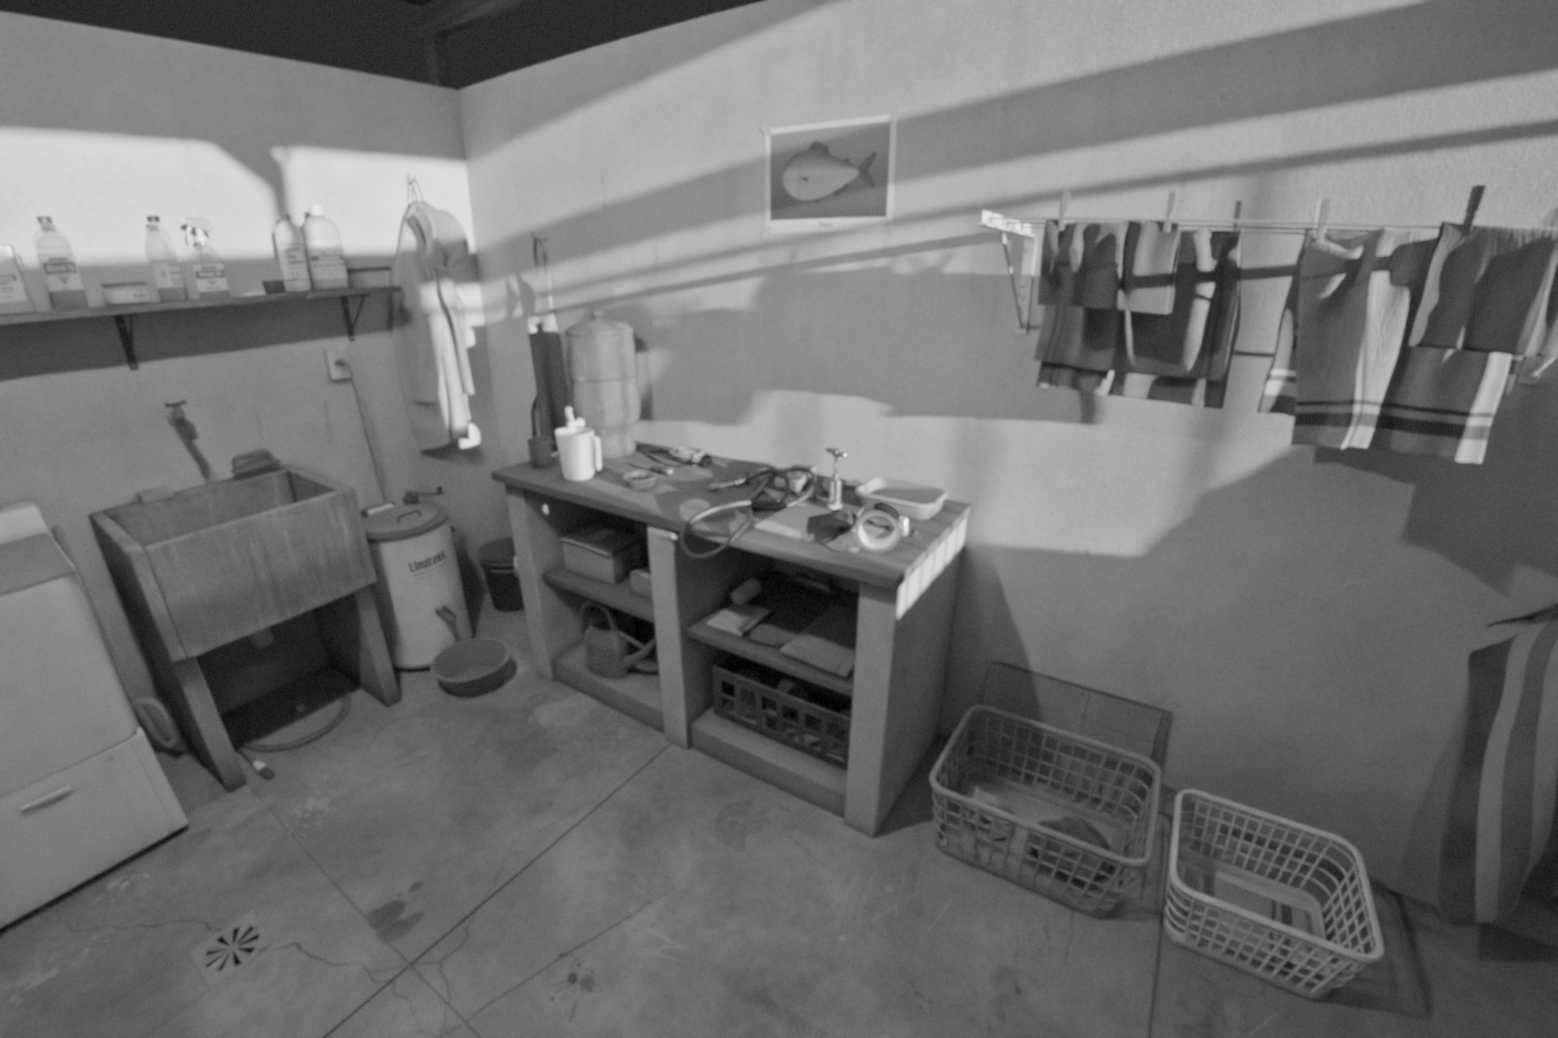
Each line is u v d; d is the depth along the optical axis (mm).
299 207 2121
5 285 1455
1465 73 1040
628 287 2325
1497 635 1268
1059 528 1755
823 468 2116
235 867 1622
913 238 1723
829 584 2155
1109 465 1632
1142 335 1374
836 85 1694
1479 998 1265
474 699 2360
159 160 1762
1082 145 1433
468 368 2689
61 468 1722
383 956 1421
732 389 2215
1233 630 1579
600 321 2195
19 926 1411
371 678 2288
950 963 1432
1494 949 1364
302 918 1497
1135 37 1304
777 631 1965
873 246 1791
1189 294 1283
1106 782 1851
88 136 1613
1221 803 1593
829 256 1872
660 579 1922
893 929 1519
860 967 1429
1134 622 1717
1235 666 1602
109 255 1716
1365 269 1021
